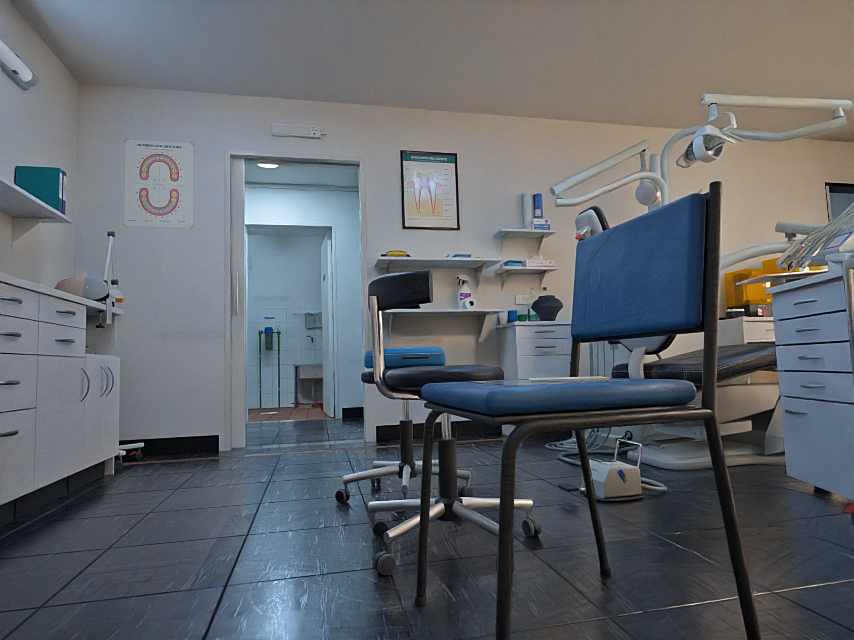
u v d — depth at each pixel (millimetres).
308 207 5485
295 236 7550
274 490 2261
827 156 4748
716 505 1816
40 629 1081
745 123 4363
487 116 4052
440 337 3819
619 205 4237
